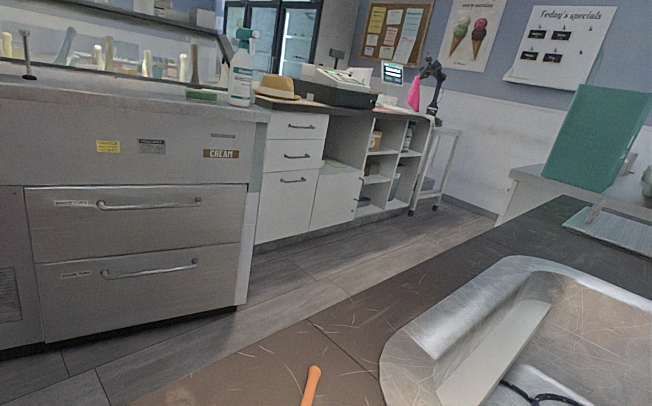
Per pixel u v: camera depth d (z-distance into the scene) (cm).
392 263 238.7
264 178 190.4
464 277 37.2
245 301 159.7
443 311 30.3
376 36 437.2
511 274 39.6
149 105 106.3
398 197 331.5
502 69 344.5
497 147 357.1
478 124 367.0
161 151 114.6
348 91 211.6
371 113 229.1
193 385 19.5
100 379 120.9
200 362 134.9
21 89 89.8
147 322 135.8
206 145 121.6
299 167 205.8
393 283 33.5
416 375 23.0
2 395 109.9
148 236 122.3
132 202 115.0
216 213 132.3
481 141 367.3
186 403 18.5
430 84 398.2
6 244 102.9
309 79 224.4
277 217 209.0
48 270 110.1
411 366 23.6
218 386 19.7
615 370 40.0
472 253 43.5
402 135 275.9
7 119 91.9
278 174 196.4
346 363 23.0
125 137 107.7
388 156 287.6
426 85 401.7
